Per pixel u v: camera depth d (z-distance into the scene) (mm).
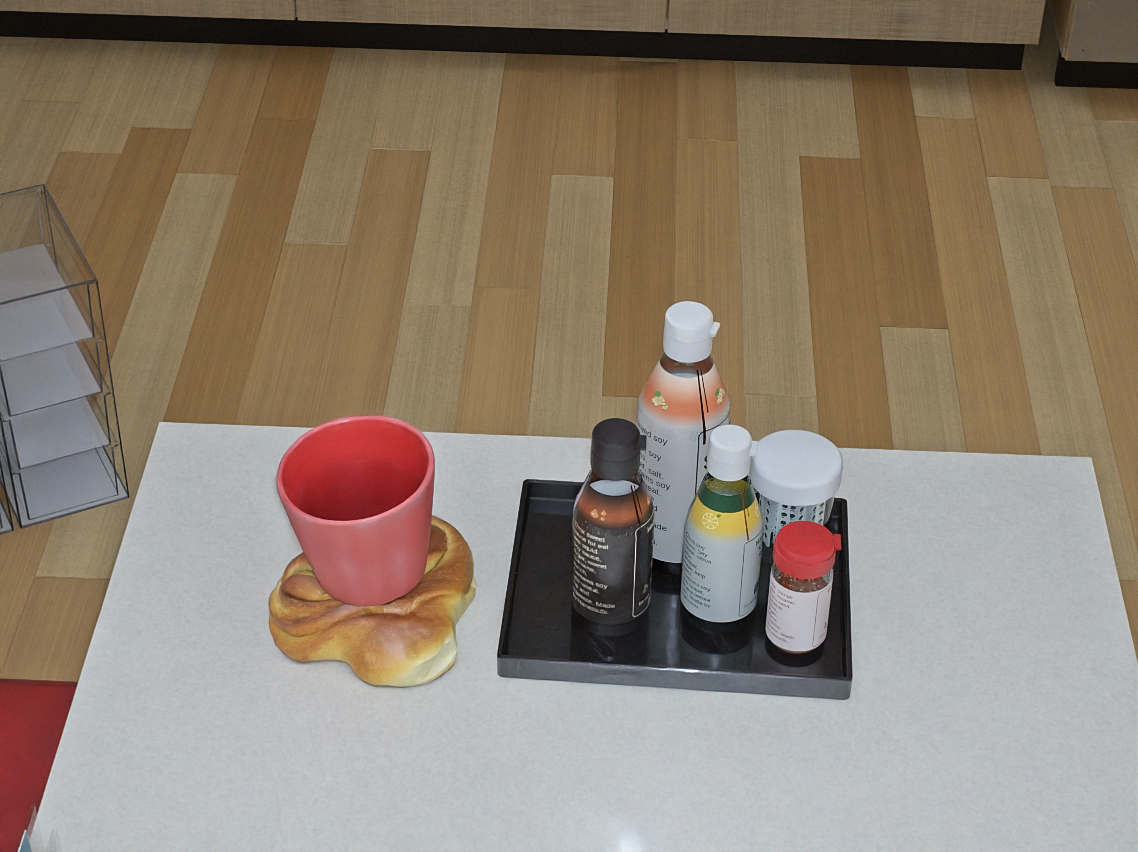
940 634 1553
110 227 3216
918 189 3326
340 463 1517
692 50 3623
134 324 3026
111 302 3067
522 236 3211
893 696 1504
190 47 3645
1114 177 3360
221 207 3262
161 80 3557
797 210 3275
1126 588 2628
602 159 3382
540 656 1525
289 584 1527
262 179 3325
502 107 3503
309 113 3480
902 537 1634
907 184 3336
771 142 3428
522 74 3587
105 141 3406
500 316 3052
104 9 3550
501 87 3553
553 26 3532
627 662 1521
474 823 1410
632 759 1455
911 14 3490
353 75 3578
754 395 2917
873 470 1696
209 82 3554
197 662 1521
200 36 3648
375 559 1457
